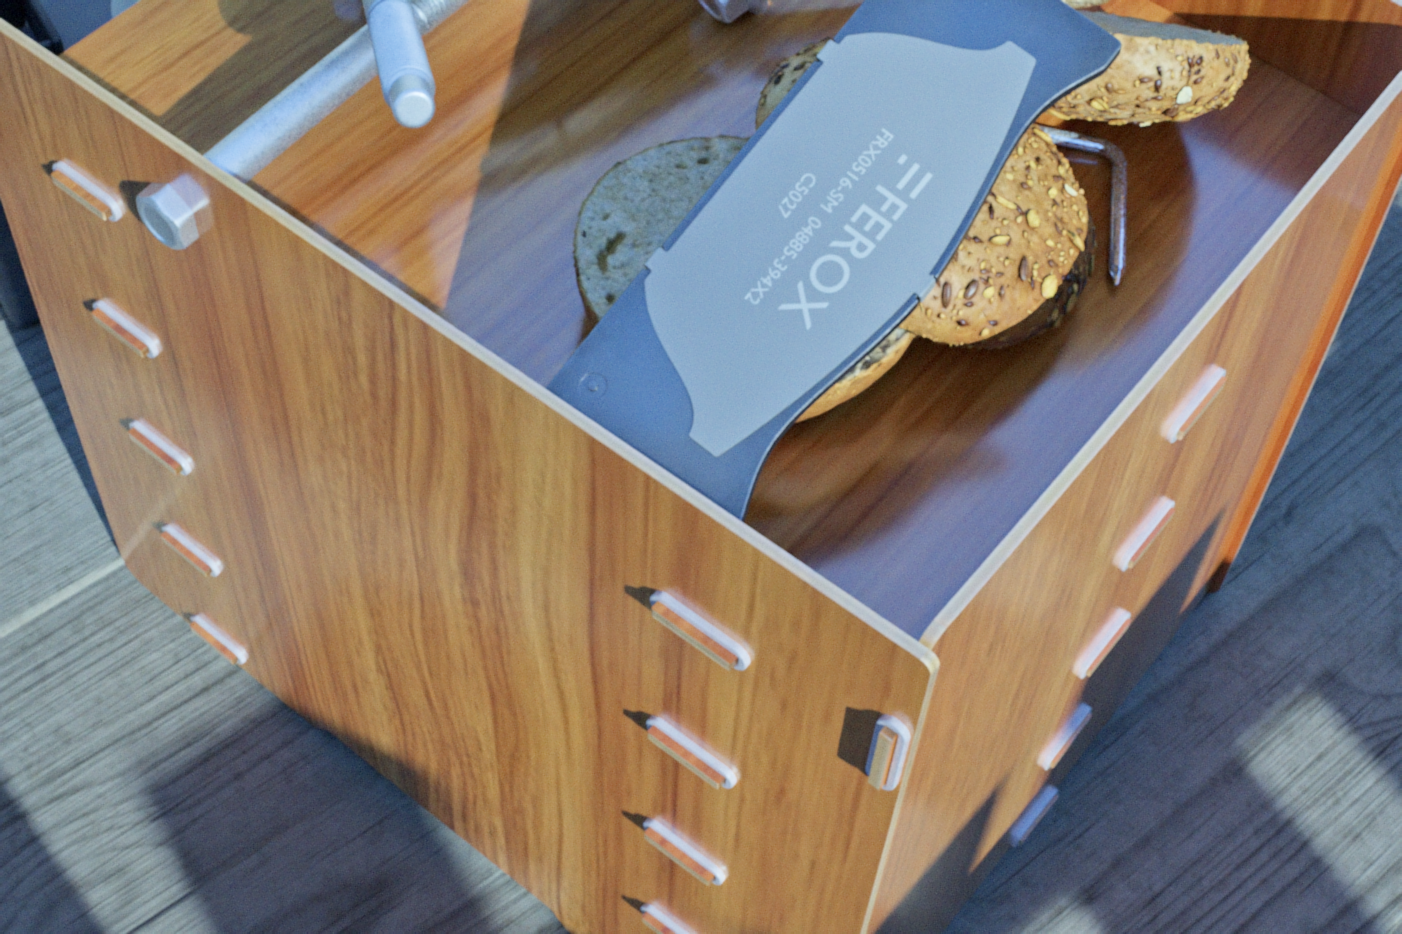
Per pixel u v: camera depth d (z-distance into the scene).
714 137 0.514
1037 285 0.455
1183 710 0.688
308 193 0.496
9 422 0.739
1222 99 0.480
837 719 0.412
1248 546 0.734
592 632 0.465
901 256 0.421
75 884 0.631
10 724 0.665
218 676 0.681
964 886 0.607
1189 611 0.697
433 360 0.428
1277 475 0.755
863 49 0.432
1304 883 0.649
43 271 0.559
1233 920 0.640
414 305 0.422
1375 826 0.663
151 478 0.612
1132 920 0.639
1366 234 0.561
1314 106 0.535
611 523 0.422
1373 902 0.646
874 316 0.420
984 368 0.471
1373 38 0.515
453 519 0.476
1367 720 0.688
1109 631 0.558
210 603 0.656
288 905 0.630
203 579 0.644
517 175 0.503
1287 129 0.529
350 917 0.629
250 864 0.638
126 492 0.640
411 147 0.507
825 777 0.434
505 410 0.421
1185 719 0.686
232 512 0.581
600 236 0.462
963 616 0.386
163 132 0.450
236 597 0.632
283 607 0.606
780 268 0.424
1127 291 0.489
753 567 0.394
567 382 0.426
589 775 0.526
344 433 0.486
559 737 0.522
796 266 0.424
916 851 0.495
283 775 0.660
